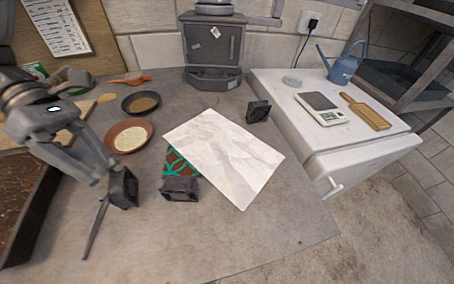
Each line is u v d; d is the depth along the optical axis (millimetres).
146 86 512
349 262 847
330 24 634
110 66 546
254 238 227
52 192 238
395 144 414
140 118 367
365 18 592
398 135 464
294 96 526
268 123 414
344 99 564
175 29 530
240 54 443
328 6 569
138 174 288
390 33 719
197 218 243
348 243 924
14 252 150
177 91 497
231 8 376
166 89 503
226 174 297
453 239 784
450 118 797
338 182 499
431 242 893
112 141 335
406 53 861
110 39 478
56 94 174
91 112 405
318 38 679
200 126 384
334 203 1118
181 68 623
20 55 411
